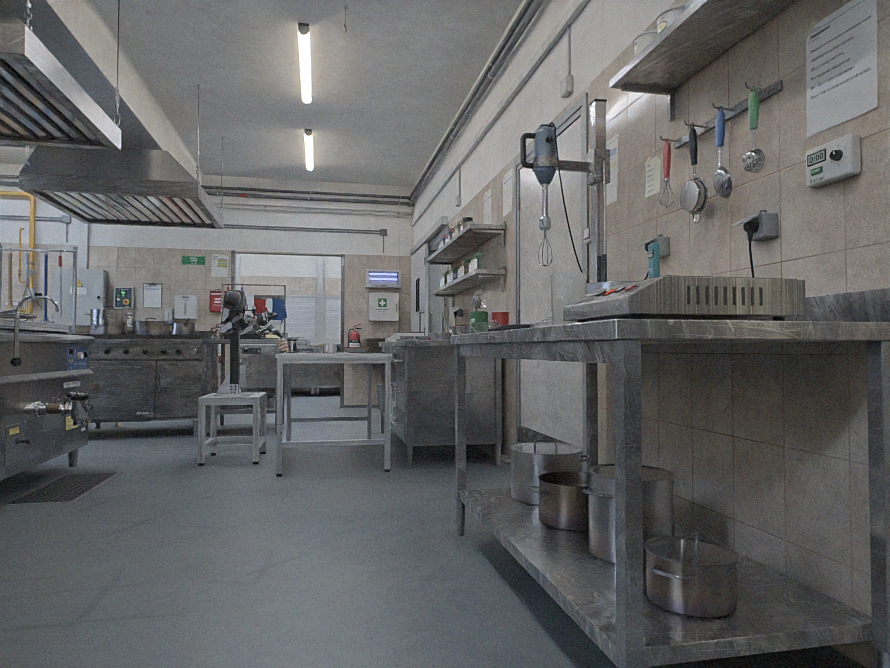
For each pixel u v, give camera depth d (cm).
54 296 730.7
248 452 465.6
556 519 202.3
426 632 170.1
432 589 200.6
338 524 274.8
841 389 151.2
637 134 249.1
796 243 165.7
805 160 163.0
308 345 1012.2
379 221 832.1
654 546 148.1
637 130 249.1
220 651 159.3
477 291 498.1
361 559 229.1
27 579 208.9
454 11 405.4
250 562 225.8
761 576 159.9
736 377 189.1
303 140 656.5
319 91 531.5
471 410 413.4
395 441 521.6
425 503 312.3
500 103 426.4
